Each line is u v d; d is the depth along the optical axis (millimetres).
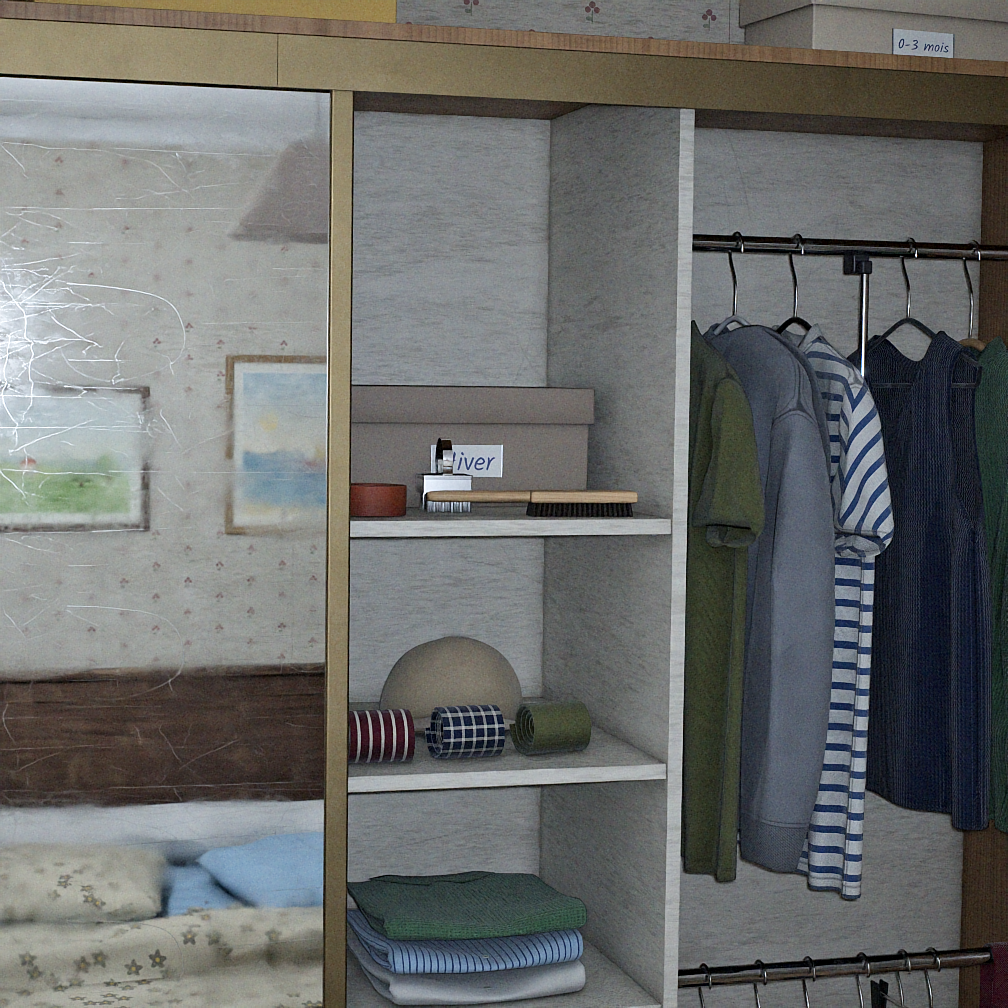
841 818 2573
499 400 2546
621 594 2569
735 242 2647
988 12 2589
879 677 2772
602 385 2638
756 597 2501
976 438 2704
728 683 2484
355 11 2319
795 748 2481
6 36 2075
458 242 2831
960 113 2370
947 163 3025
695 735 2526
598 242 2651
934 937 3104
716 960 3008
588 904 2703
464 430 2543
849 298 2996
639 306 2499
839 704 2568
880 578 2763
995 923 3013
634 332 2518
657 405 2439
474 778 2349
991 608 2557
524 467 2567
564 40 2233
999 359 2659
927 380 2633
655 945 2453
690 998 3001
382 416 2507
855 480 2489
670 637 2400
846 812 2565
